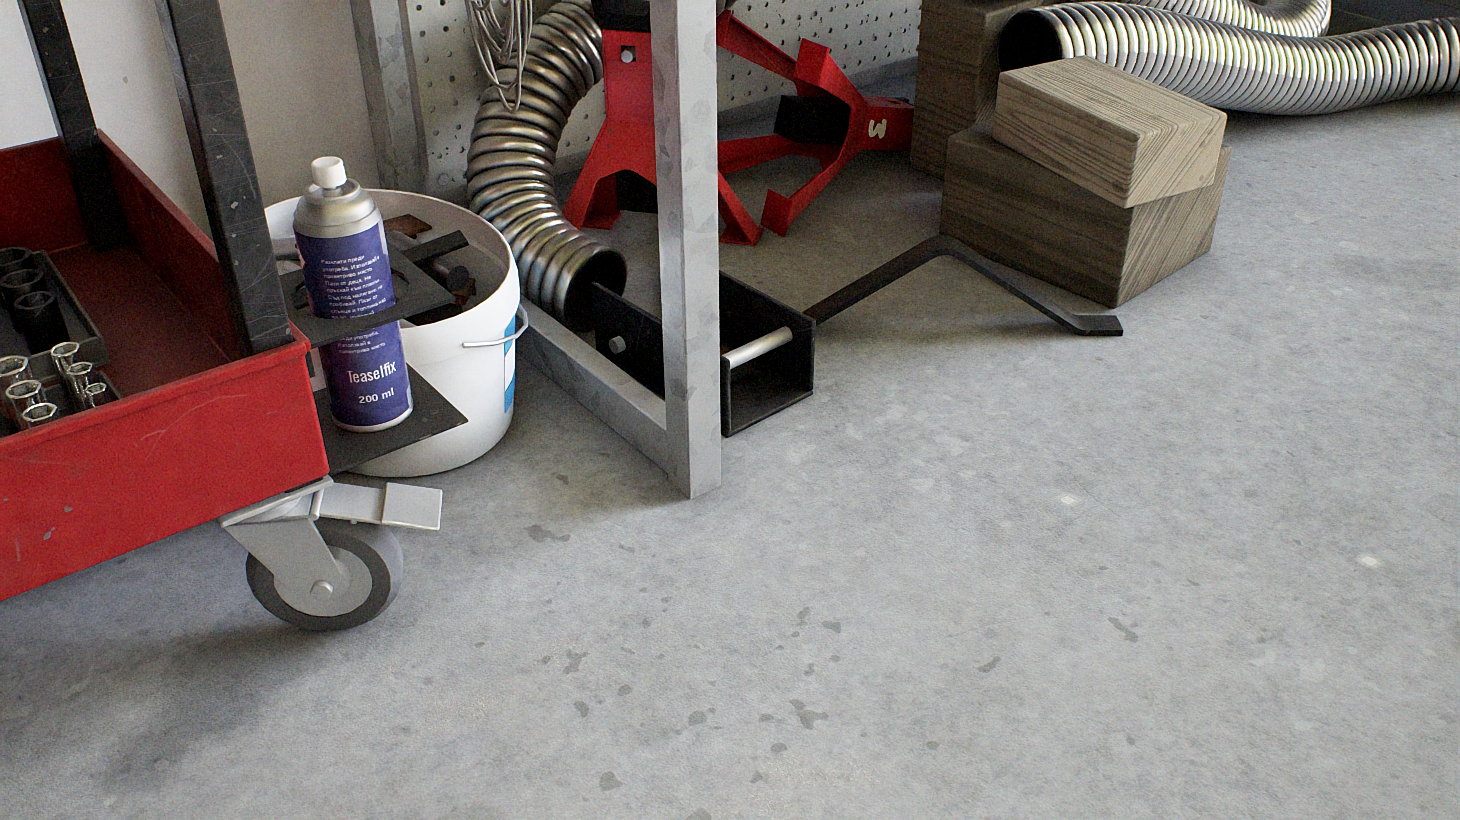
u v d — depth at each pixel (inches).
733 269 51.99
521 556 37.32
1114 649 34.00
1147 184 45.63
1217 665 33.49
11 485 27.02
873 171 60.00
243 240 27.96
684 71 32.28
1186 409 43.37
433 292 32.26
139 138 47.82
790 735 31.63
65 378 31.90
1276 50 60.78
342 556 33.27
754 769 30.76
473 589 36.15
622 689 32.95
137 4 45.80
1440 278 50.91
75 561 28.64
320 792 30.29
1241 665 33.48
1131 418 42.95
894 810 29.74
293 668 33.65
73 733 31.86
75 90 38.84
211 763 31.04
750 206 56.93
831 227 55.12
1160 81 56.35
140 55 46.60
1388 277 51.01
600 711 32.33
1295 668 33.38
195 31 25.49
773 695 32.74
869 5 62.79
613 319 44.71
